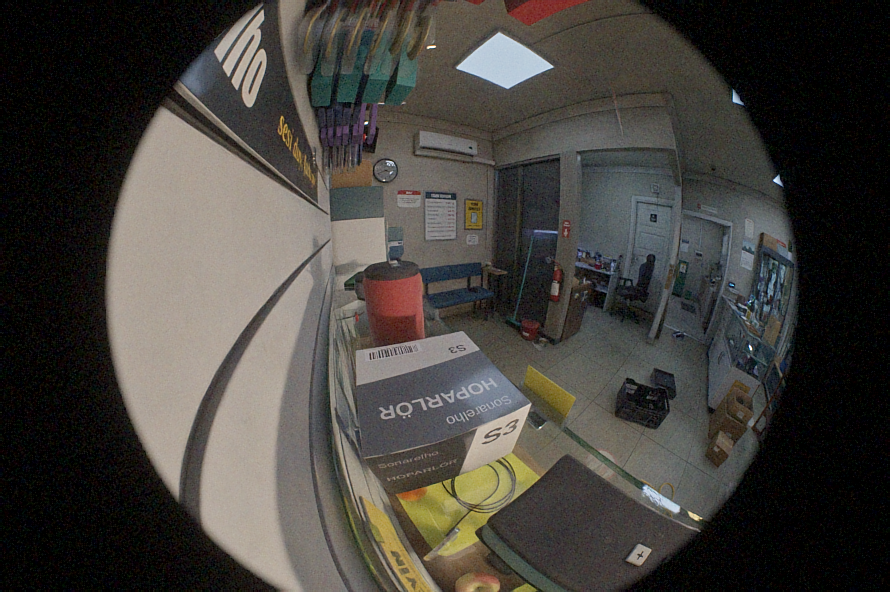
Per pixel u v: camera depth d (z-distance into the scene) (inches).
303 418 4.44
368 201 32.98
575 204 71.07
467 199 107.78
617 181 112.40
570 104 53.32
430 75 45.94
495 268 120.96
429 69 42.34
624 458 32.35
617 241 125.92
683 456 20.70
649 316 108.70
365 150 70.98
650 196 92.50
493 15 16.80
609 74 26.54
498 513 2.23
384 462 3.42
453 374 5.97
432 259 109.36
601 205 130.88
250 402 2.19
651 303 108.29
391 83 7.78
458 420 4.35
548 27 17.00
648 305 110.69
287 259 6.40
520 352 89.39
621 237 122.17
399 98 8.82
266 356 3.47
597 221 137.76
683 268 141.99
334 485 4.01
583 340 95.06
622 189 110.90
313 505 2.22
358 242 34.41
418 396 5.08
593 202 136.50
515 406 4.69
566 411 6.12
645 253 108.14
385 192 86.89
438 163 93.95
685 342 75.14
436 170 94.78
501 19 17.91
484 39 26.44
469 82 50.46
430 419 4.37
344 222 32.09
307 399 5.44
